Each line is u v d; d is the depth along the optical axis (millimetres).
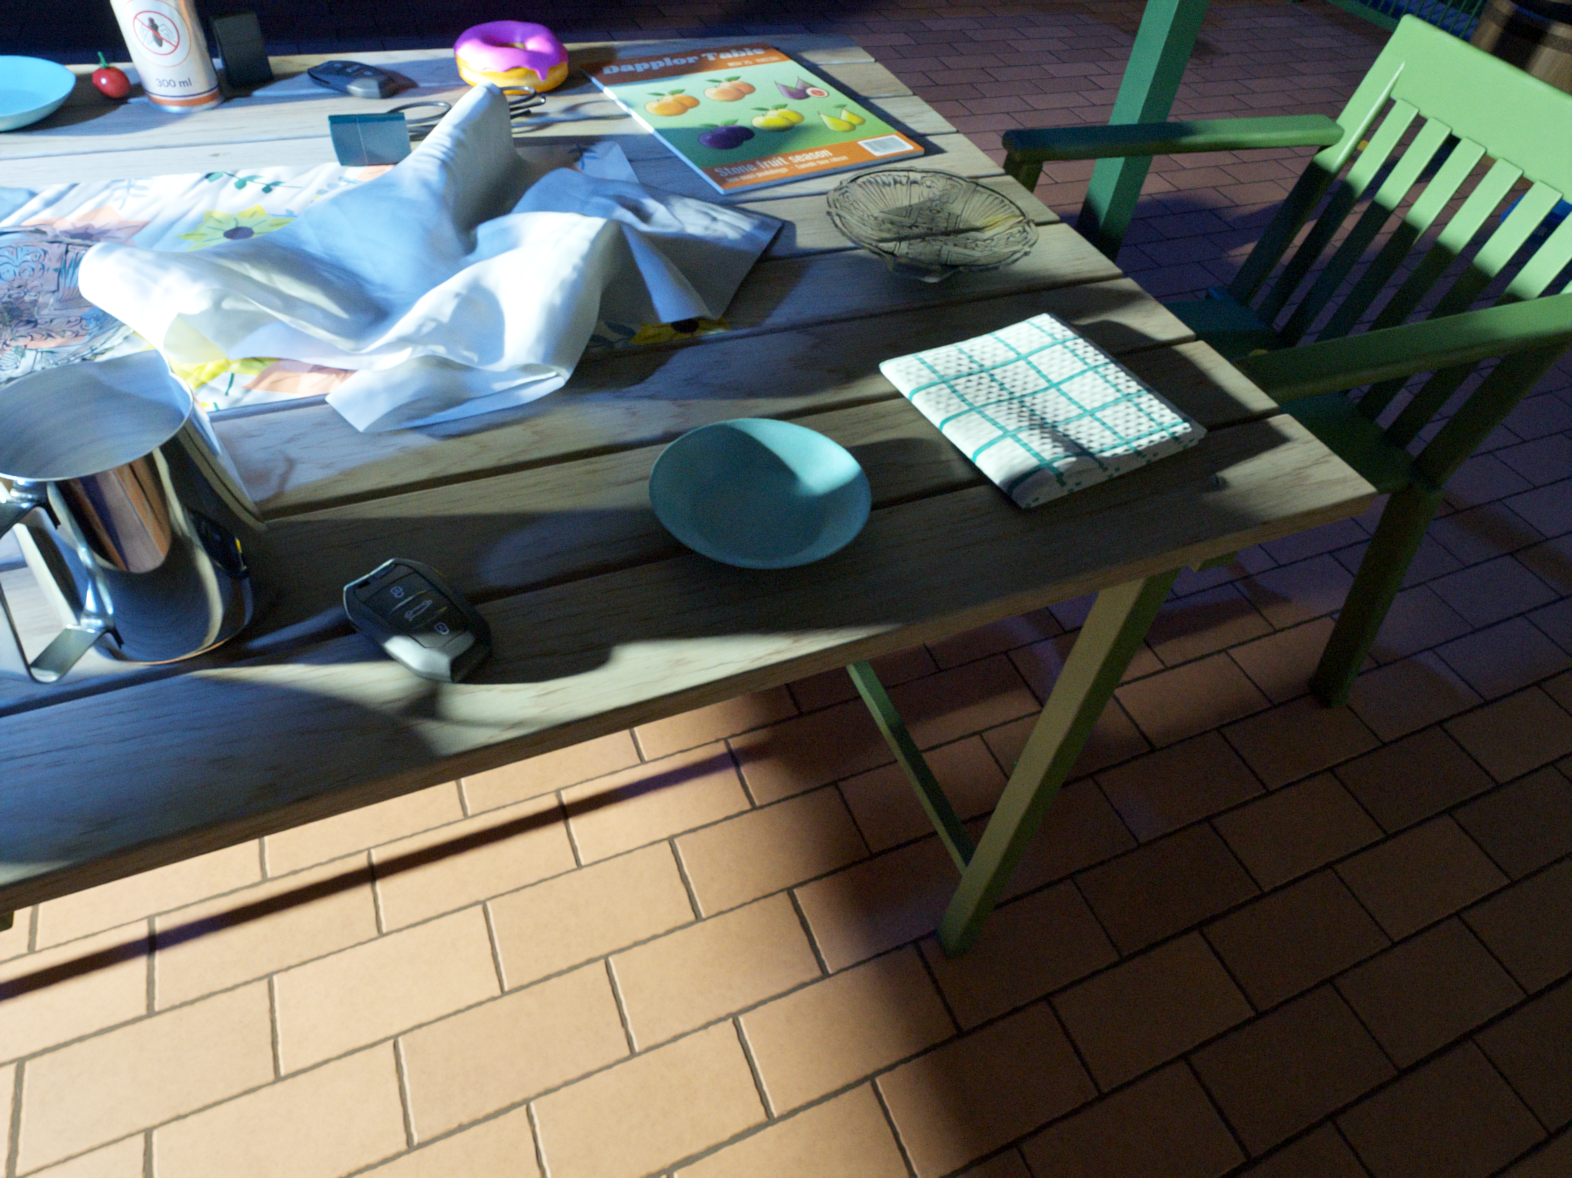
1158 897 1202
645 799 1222
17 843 368
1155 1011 1105
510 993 1047
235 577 425
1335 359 880
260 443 532
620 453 556
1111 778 1315
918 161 869
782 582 500
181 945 1046
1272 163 2848
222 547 414
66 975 1015
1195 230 2490
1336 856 1268
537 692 438
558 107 870
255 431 538
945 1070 1038
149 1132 928
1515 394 1066
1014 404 609
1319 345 894
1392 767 1376
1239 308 1389
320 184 730
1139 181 2002
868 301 697
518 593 487
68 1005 995
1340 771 1362
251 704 419
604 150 818
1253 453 619
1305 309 1307
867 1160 973
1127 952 1149
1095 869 1219
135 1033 984
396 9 2979
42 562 384
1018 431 580
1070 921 1168
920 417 609
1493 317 948
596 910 1118
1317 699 1448
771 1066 1024
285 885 1102
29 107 761
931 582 511
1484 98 1090
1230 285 1412
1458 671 1518
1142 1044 1078
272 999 1019
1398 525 1191
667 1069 1011
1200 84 3255
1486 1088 1084
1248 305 1398
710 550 499
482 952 1073
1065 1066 1054
